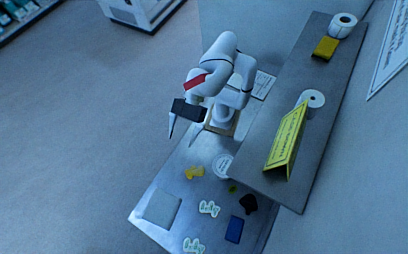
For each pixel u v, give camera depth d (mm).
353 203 346
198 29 3046
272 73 1372
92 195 2003
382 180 300
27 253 1811
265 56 1638
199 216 994
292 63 816
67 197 2017
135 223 1006
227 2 1432
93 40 3160
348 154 460
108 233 1825
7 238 1887
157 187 1079
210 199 1026
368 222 286
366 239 274
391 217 249
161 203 1034
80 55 3020
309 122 686
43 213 1965
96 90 2658
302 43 863
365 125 445
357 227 305
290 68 805
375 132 387
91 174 2109
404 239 217
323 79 764
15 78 2917
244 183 613
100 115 2459
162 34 3070
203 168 1096
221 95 972
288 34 1386
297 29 1326
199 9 1605
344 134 546
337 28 826
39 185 2106
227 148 1147
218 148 1153
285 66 812
